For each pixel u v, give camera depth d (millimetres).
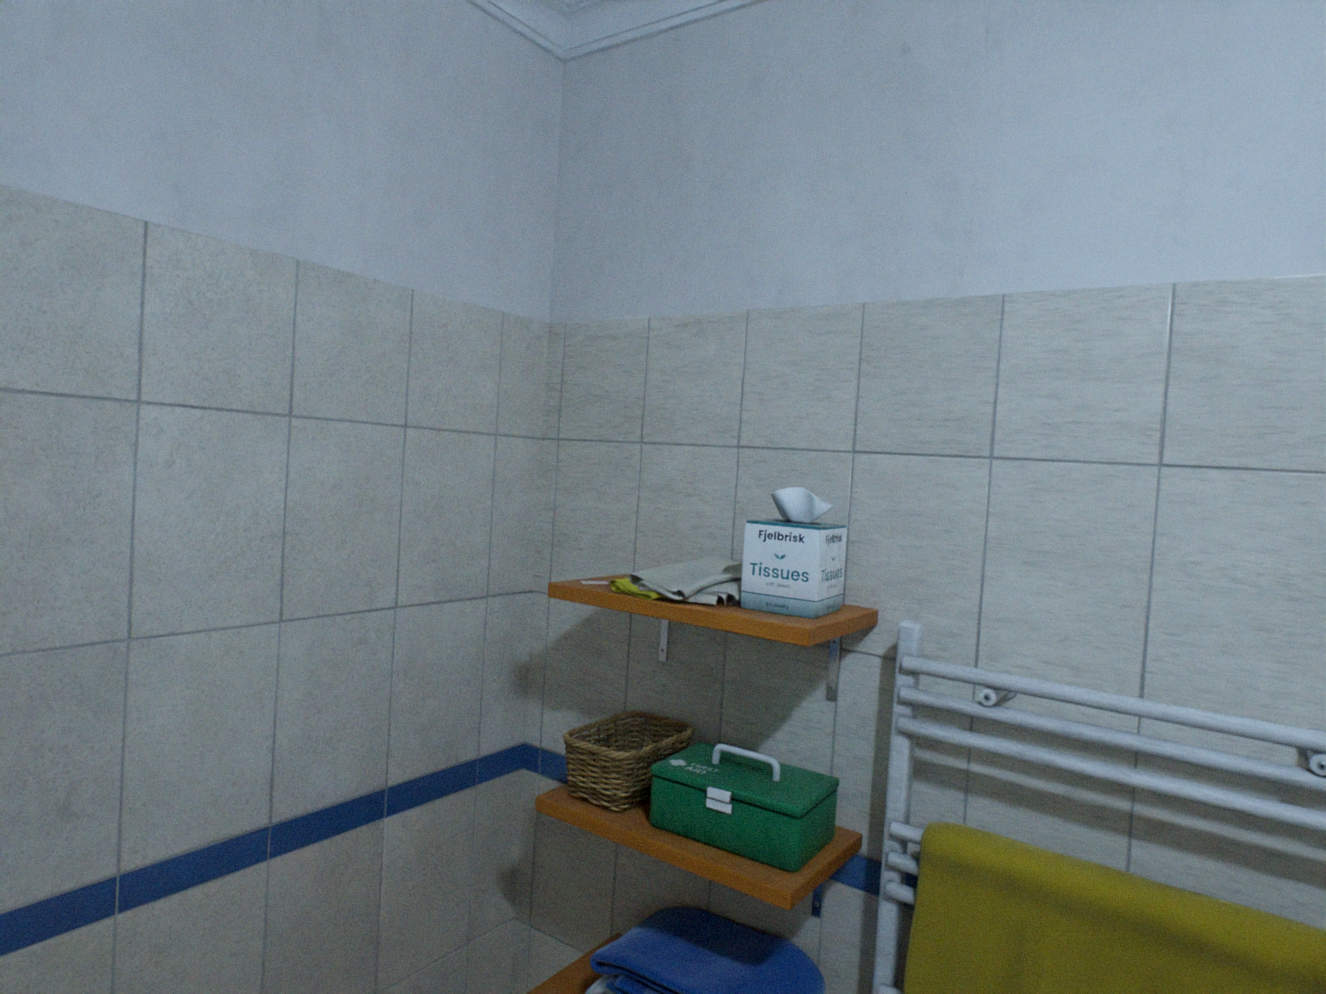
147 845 1105
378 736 1390
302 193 1226
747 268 1401
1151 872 1048
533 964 1654
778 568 1155
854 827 1273
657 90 1513
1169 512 1041
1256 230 1000
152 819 1108
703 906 1427
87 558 1025
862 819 1266
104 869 1065
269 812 1242
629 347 1533
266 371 1193
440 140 1419
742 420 1394
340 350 1285
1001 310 1161
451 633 1502
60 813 1020
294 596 1251
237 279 1150
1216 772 1010
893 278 1256
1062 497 1112
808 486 1324
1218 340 1014
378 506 1359
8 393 950
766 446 1368
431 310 1418
